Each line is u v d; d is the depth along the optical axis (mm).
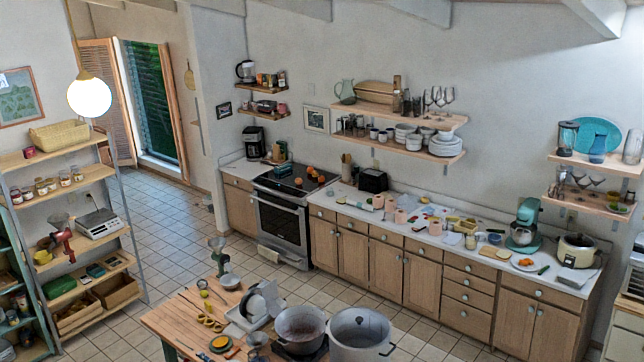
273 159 5800
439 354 4150
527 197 4072
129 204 6996
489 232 4149
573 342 3571
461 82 4097
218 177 5765
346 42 4713
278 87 5376
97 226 4391
